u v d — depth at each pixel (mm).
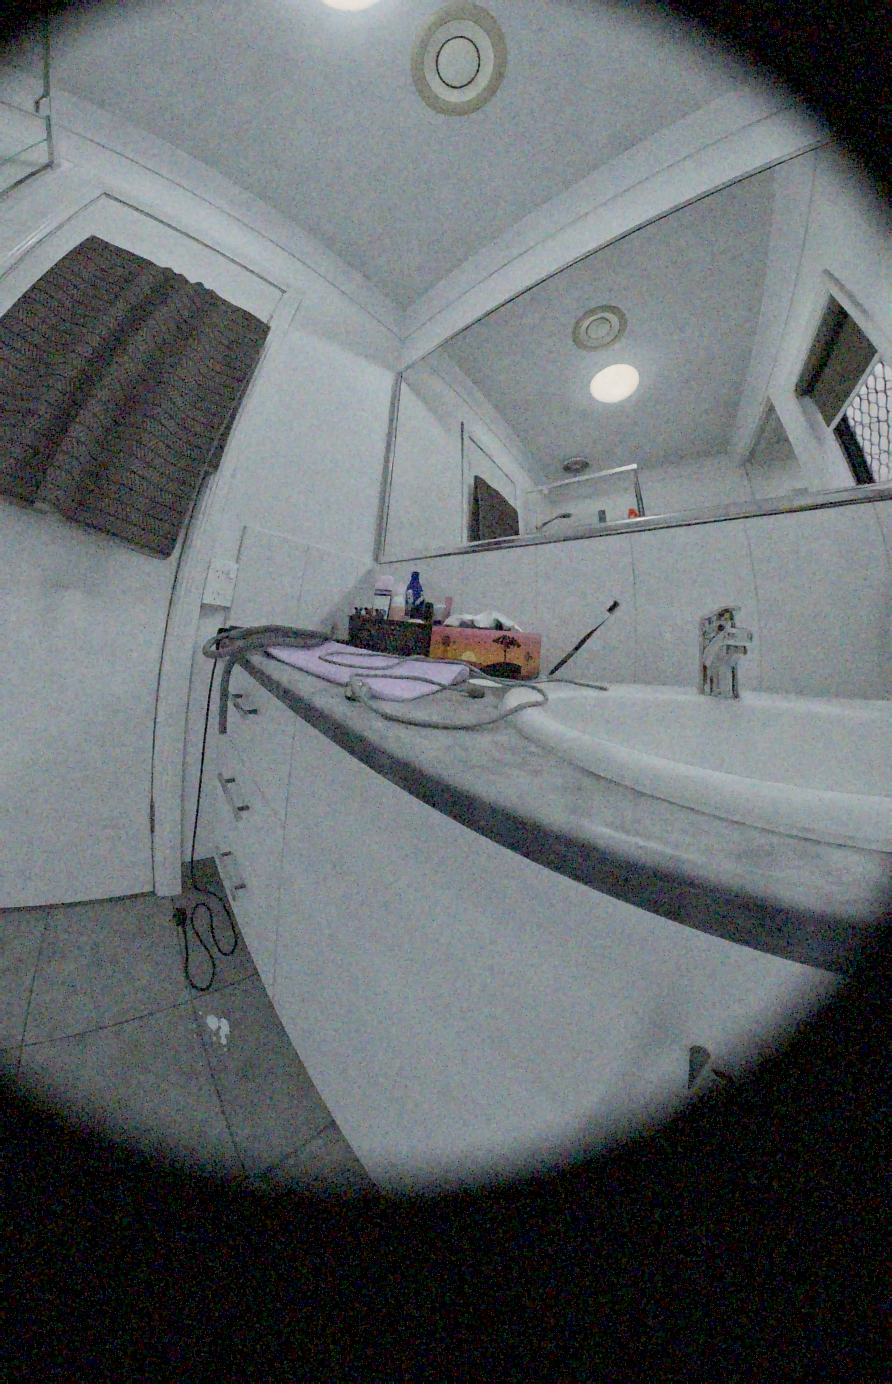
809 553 201
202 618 641
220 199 640
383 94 354
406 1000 111
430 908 136
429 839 158
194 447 594
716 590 308
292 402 852
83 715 438
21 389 348
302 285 903
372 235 830
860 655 129
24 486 357
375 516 1046
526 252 736
